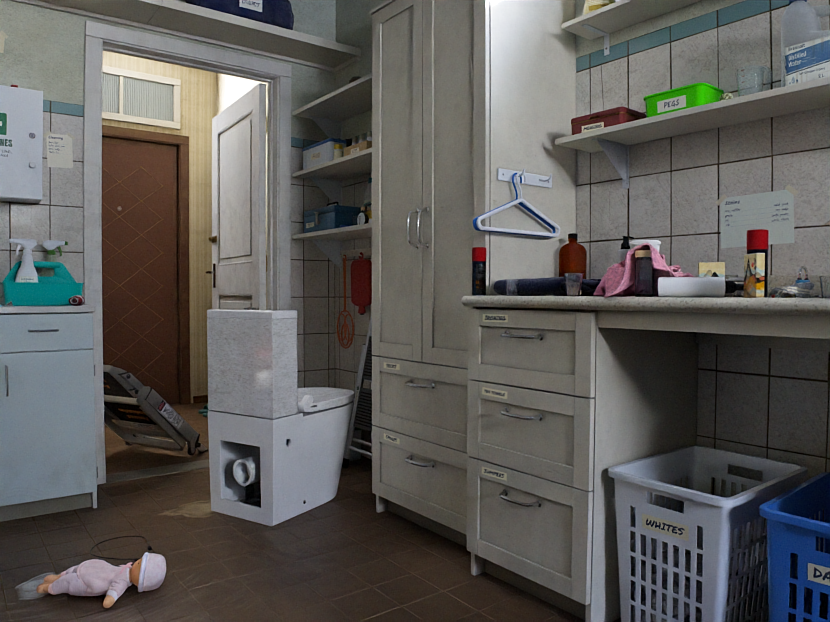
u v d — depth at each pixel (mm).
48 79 2725
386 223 2459
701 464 1831
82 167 2824
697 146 1915
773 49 1726
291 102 3452
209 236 5119
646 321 1494
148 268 4858
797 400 1699
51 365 2441
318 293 3585
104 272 4662
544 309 2149
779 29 1711
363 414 3168
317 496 2620
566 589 1666
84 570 1808
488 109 2010
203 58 3133
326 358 3627
